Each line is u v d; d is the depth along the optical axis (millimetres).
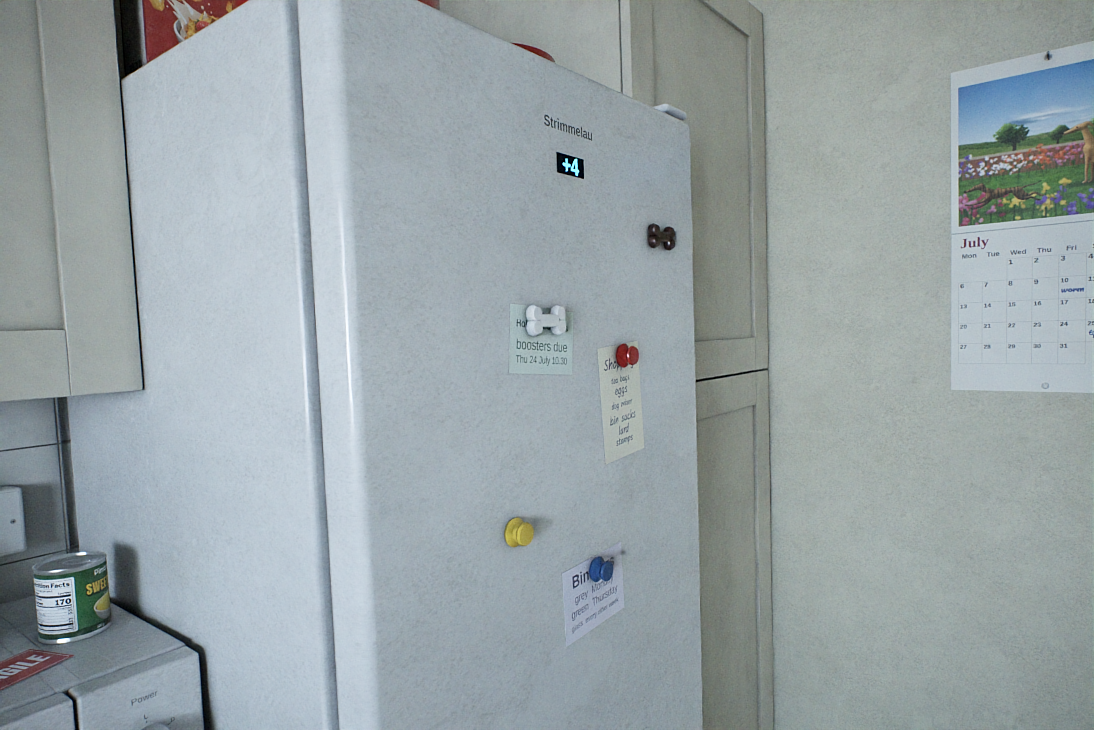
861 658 1490
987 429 1316
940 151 1331
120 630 784
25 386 699
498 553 683
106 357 755
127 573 858
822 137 1463
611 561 841
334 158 541
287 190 582
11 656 727
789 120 1502
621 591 860
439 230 618
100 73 748
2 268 689
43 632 755
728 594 1404
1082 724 1257
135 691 679
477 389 658
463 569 646
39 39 711
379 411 568
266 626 656
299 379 591
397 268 581
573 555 781
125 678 675
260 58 592
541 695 739
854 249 1439
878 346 1424
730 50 1382
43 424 956
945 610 1382
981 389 1314
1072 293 1219
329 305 557
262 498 644
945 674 1391
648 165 901
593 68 1119
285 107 575
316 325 573
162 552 790
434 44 611
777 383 1561
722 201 1360
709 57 1308
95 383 747
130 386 774
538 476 731
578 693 792
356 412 553
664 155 933
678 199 966
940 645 1392
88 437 907
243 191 625
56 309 725
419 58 597
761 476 1514
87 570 766
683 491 987
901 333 1396
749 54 1443
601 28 1104
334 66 536
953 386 1342
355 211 548
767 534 1546
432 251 611
